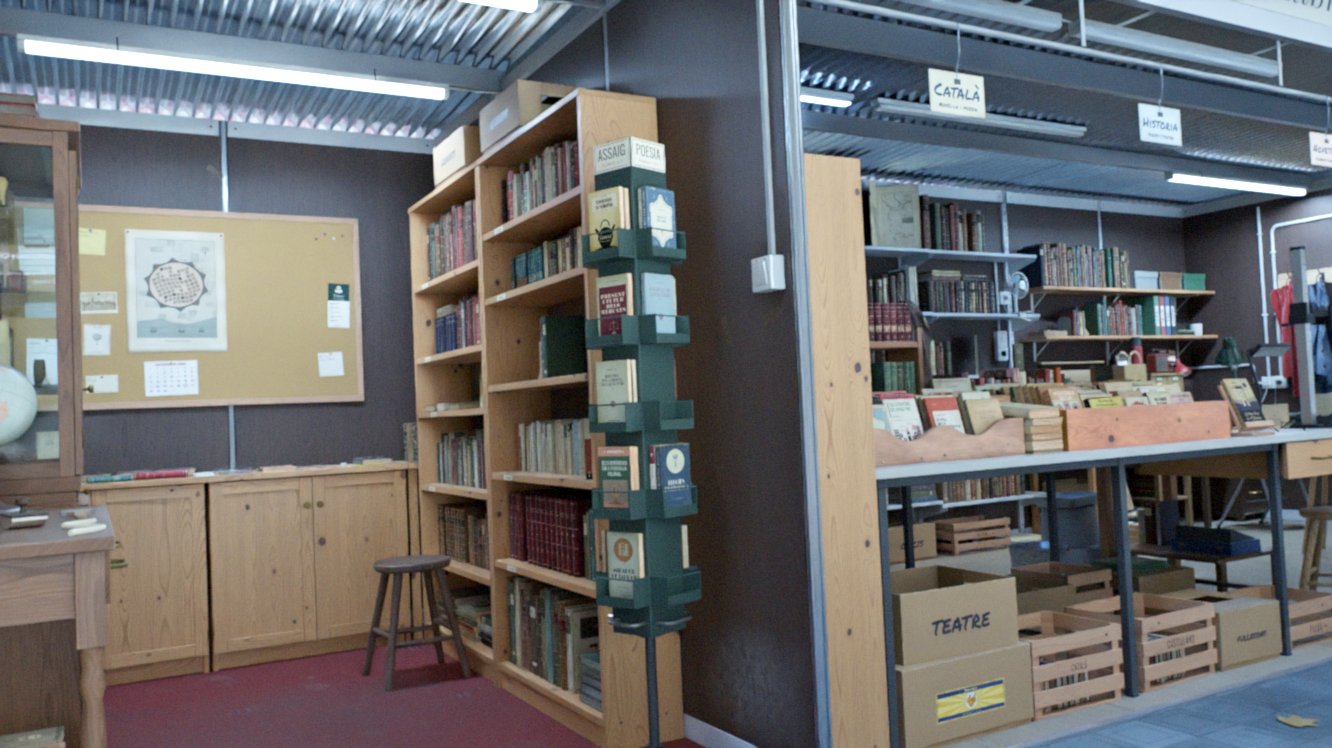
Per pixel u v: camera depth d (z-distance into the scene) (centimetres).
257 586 432.0
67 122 278.5
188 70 378.5
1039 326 731.1
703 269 296.7
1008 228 721.1
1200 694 331.0
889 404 304.8
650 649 267.7
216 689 394.0
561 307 383.4
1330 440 388.3
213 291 466.3
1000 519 662.7
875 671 271.9
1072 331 719.6
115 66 409.9
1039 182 703.2
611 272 268.7
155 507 414.9
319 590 443.3
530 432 371.5
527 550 371.5
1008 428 316.9
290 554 439.0
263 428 475.4
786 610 264.6
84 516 230.8
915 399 319.2
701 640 301.9
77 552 185.8
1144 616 377.2
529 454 372.5
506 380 385.4
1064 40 444.5
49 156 298.1
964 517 680.6
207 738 331.5
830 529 267.2
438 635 418.5
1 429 242.8
